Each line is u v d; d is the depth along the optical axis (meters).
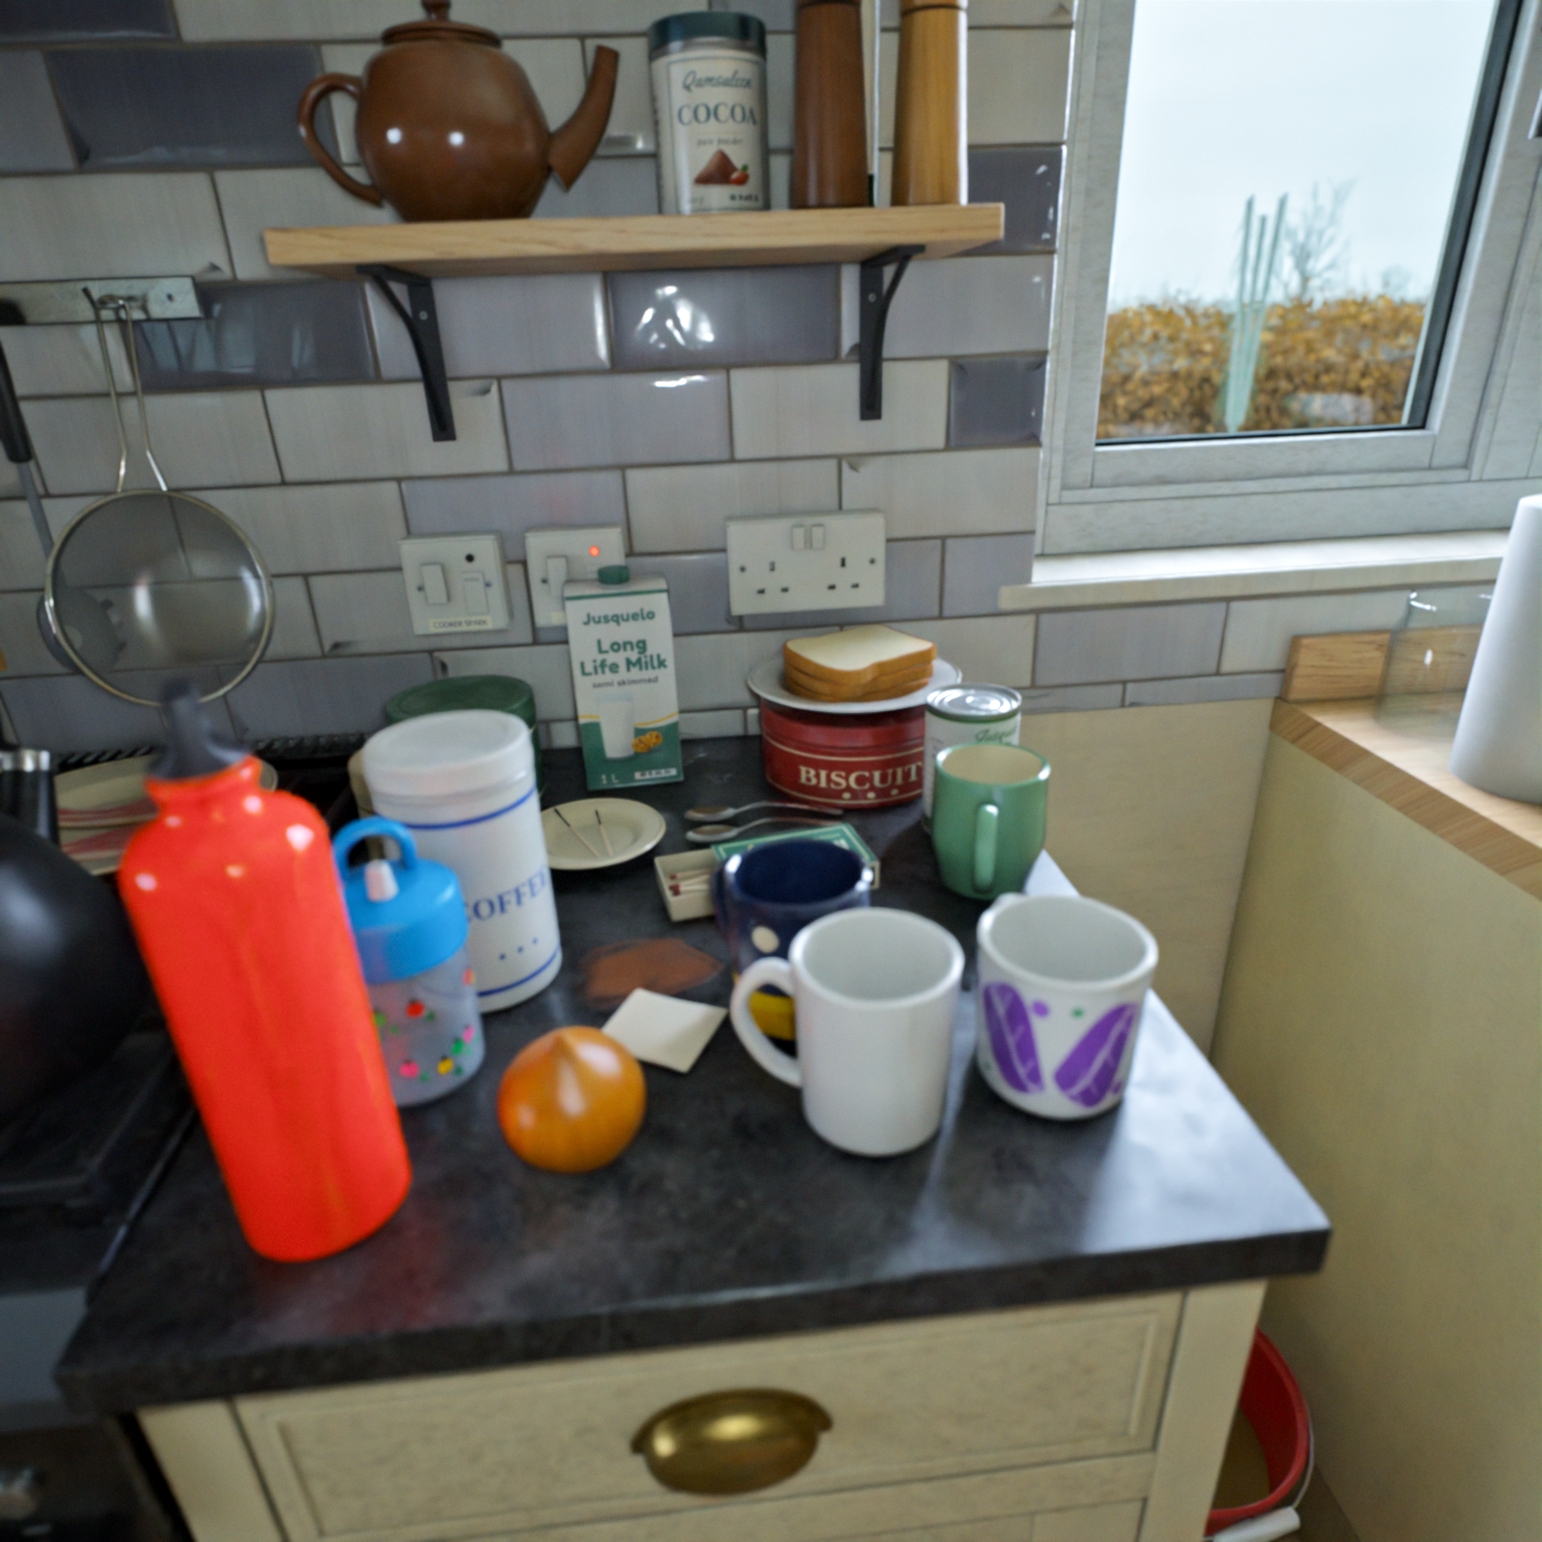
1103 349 1.012
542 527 0.890
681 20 0.664
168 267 0.787
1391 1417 0.946
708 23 0.662
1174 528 1.080
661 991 0.611
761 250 0.690
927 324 0.858
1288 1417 1.021
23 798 0.588
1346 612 1.009
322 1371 0.408
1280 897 1.064
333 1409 0.461
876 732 0.804
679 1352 0.470
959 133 0.688
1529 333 1.031
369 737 0.919
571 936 0.672
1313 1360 1.067
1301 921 1.030
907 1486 0.529
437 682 0.878
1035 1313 0.483
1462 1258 0.839
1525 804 0.795
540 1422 0.481
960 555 0.945
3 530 0.855
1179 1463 0.543
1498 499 1.102
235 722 0.946
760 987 0.544
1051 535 1.071
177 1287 0.428
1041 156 0.814
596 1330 0.414
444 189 0.664
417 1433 0.476
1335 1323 1.023
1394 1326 0.932
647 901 0.710
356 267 0.669
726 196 0.705
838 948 0.511
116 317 0.786
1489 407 1.060
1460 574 0.998
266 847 0.373
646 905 0.705
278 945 0.381
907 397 0.882
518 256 0.660
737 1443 0.473
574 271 0.805
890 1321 0.429
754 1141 0.493
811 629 0.963
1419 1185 0.884
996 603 0.969
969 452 0.907
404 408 0.846
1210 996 1.210
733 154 0.697
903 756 0.821
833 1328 0.427
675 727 0.882
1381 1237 0.941
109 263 0.783
